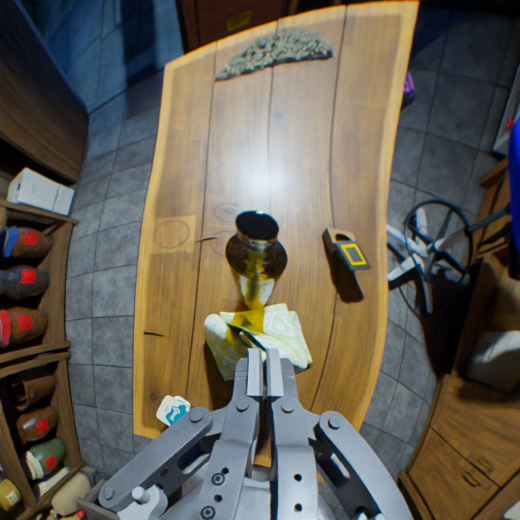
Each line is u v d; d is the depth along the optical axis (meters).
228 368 0.388
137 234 0.768
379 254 0.110
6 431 1.011
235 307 0.324
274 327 0.290
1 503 1.159
